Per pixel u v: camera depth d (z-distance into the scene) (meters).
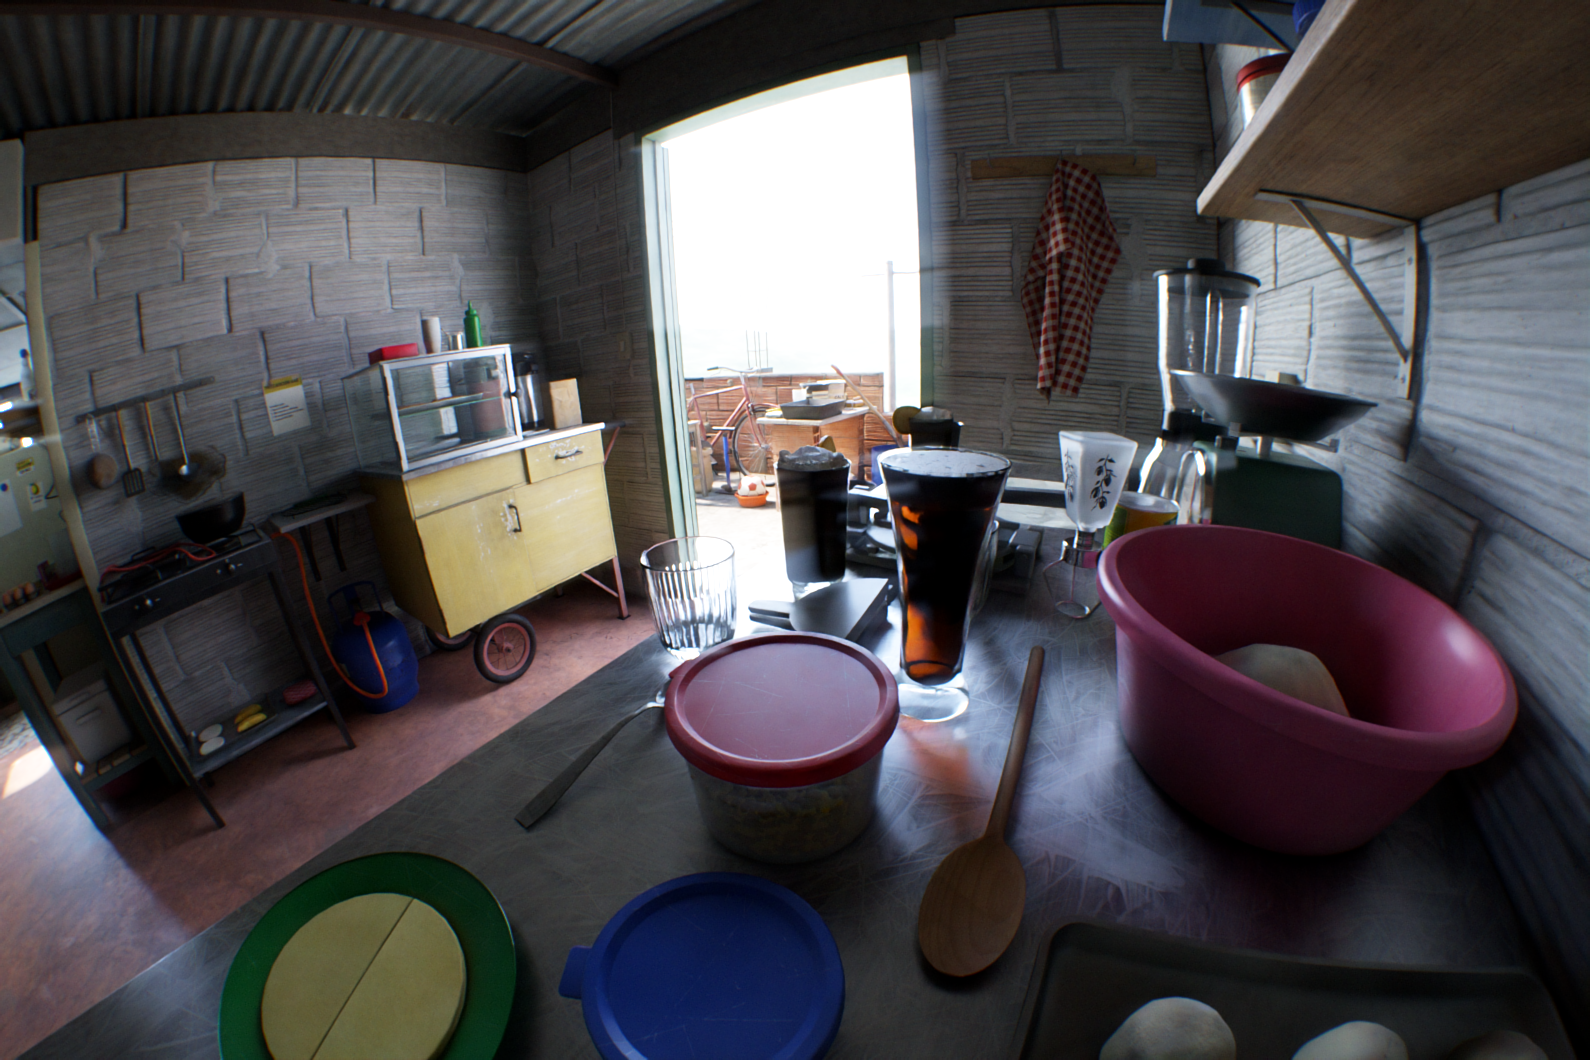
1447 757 0.112
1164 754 0.253
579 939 0.211
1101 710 0.346
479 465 1.619
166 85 0.566
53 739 0.708
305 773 1.323
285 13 0.587
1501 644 0.163
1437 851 0.150
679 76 1.480
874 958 0.201
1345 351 0.421
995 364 1.385
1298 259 0.525
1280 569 0.340
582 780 0.316
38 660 0.808
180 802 1.065
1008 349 1.350
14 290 0.561
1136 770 0.286
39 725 0.665
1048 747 0.319
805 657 0.306
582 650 2.099
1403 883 0.147
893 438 3.902
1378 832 0.169
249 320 1.210
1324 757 0.160
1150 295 1.101
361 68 1.042
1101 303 1.178
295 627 1.276
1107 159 1.003
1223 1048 0.100
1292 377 0.579
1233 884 0.195
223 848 0.962
